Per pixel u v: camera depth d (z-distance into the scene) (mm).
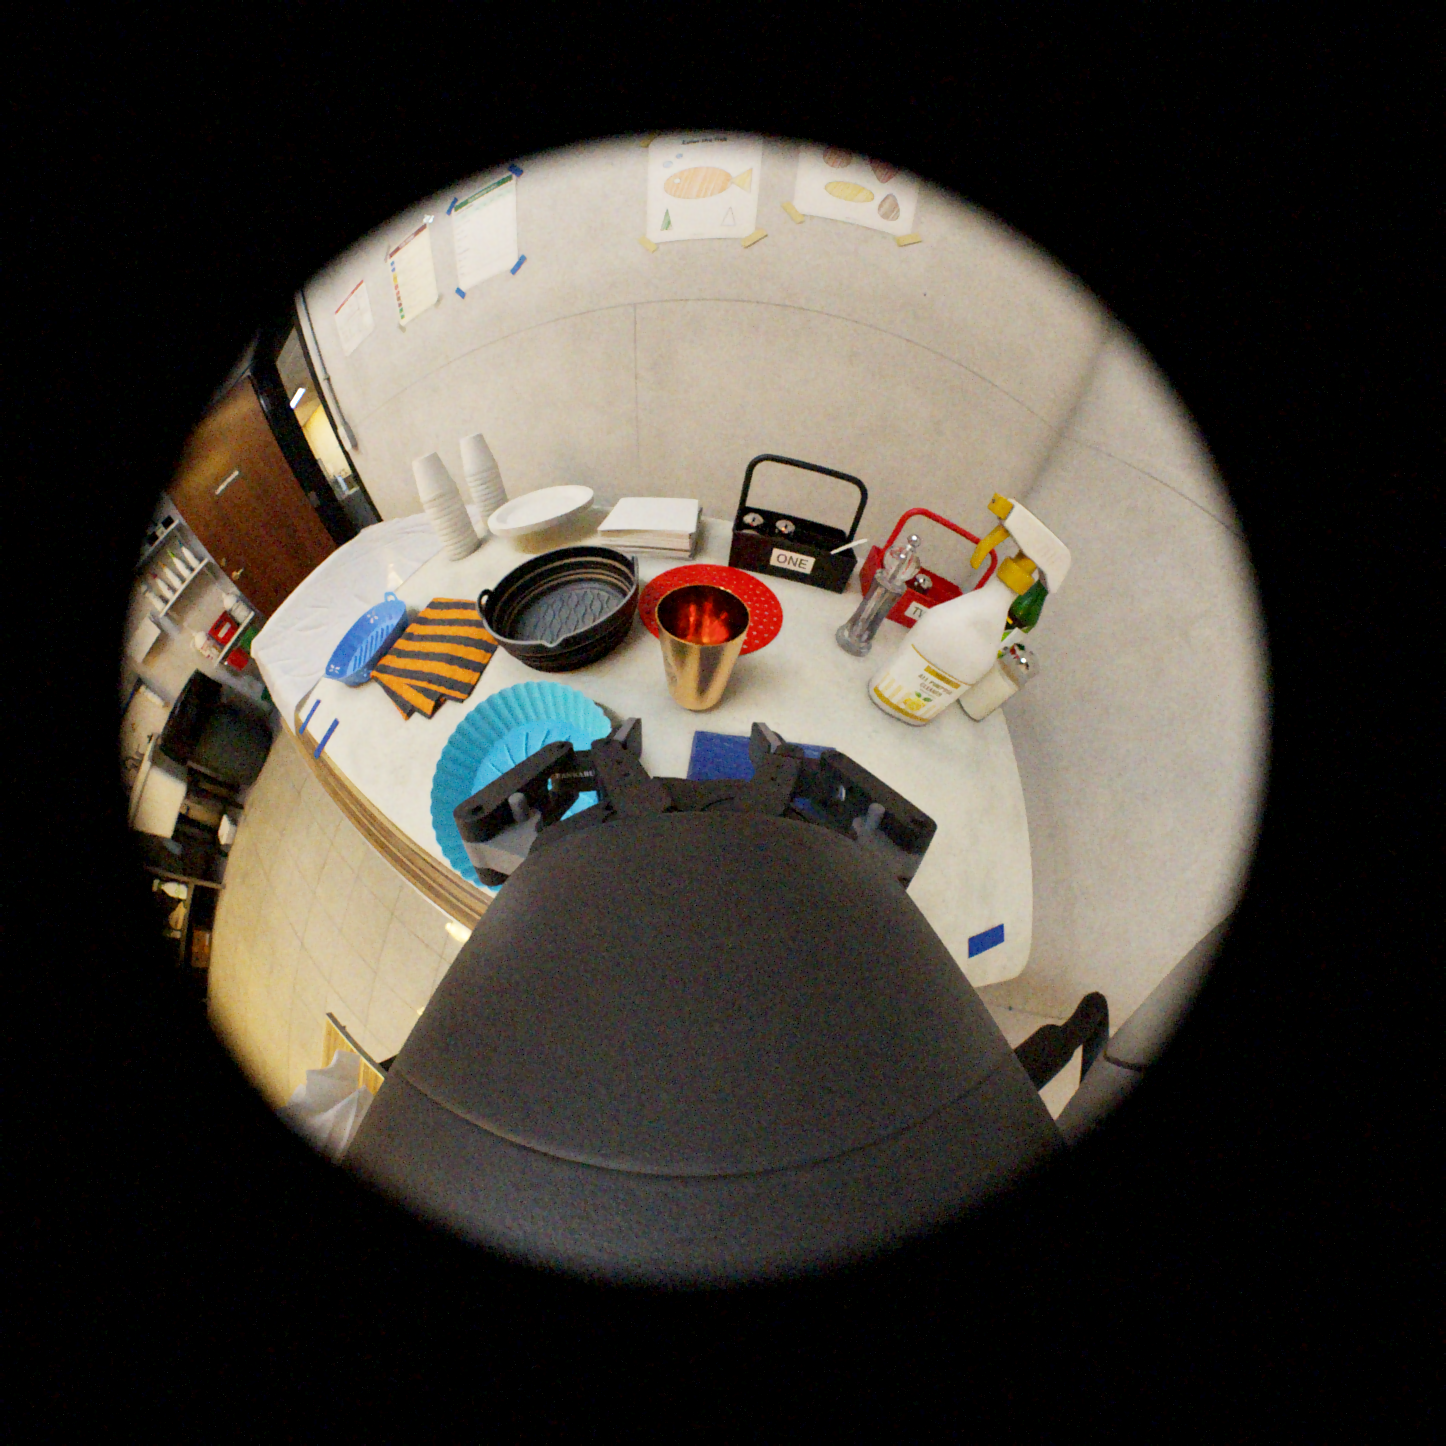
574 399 452
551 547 483
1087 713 218
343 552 624
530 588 371
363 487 629
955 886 215
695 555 473
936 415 298
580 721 284
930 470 400
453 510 392
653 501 484
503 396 428
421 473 299
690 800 79
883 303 155
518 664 330
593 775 110
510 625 347
